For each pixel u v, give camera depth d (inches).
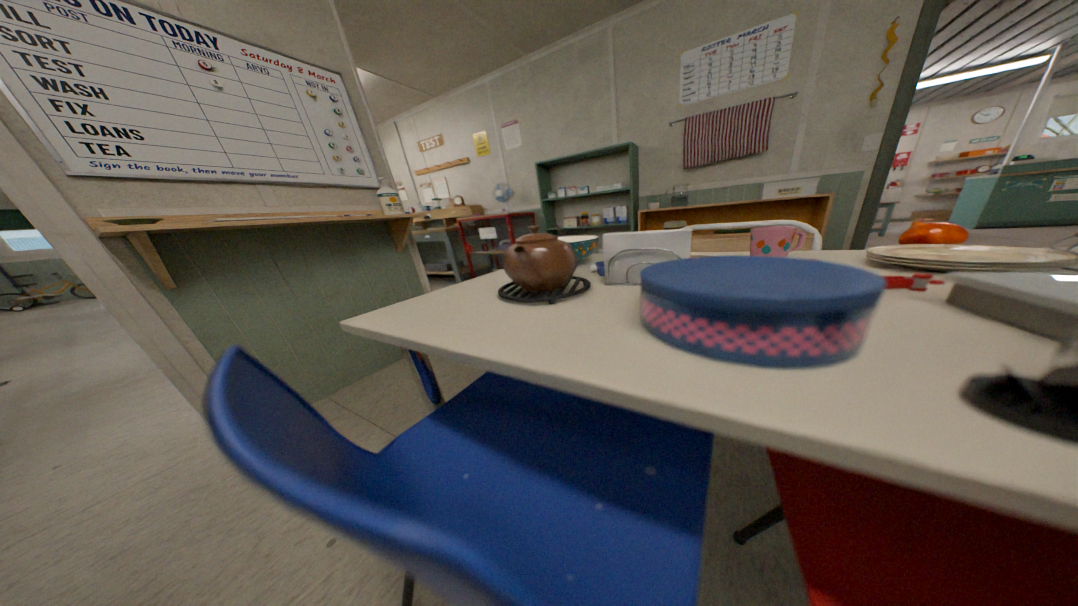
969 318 11.09
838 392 7.72
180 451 39.88
